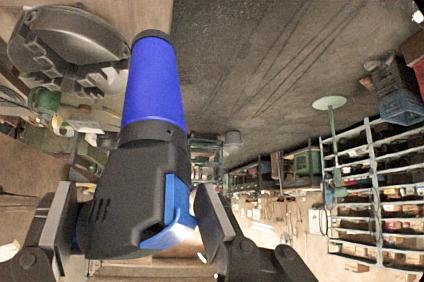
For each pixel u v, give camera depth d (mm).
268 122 3233
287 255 88
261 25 1453
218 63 1902
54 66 379
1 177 556
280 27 1457
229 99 2562
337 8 1245
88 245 96
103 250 93
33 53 379
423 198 2192
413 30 1273
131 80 138
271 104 2644
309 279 81
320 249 3874
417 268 2003
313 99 2458
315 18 1347
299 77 2044
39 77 436
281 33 1511
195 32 1551
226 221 101
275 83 2176
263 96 2455
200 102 2670
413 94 1543
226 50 1730
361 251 2712
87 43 358
